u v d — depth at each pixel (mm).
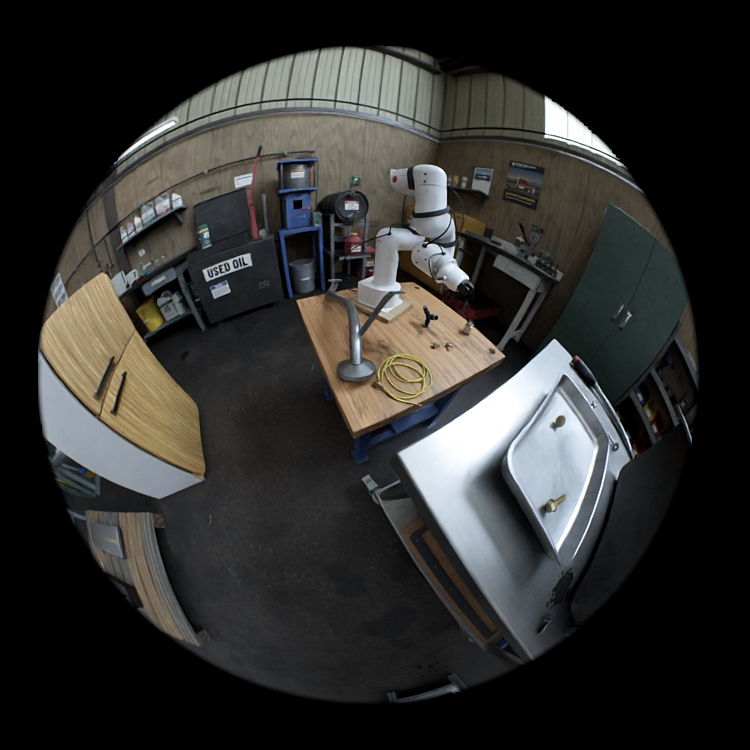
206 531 492
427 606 370
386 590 453
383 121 753
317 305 662
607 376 625
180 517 476
